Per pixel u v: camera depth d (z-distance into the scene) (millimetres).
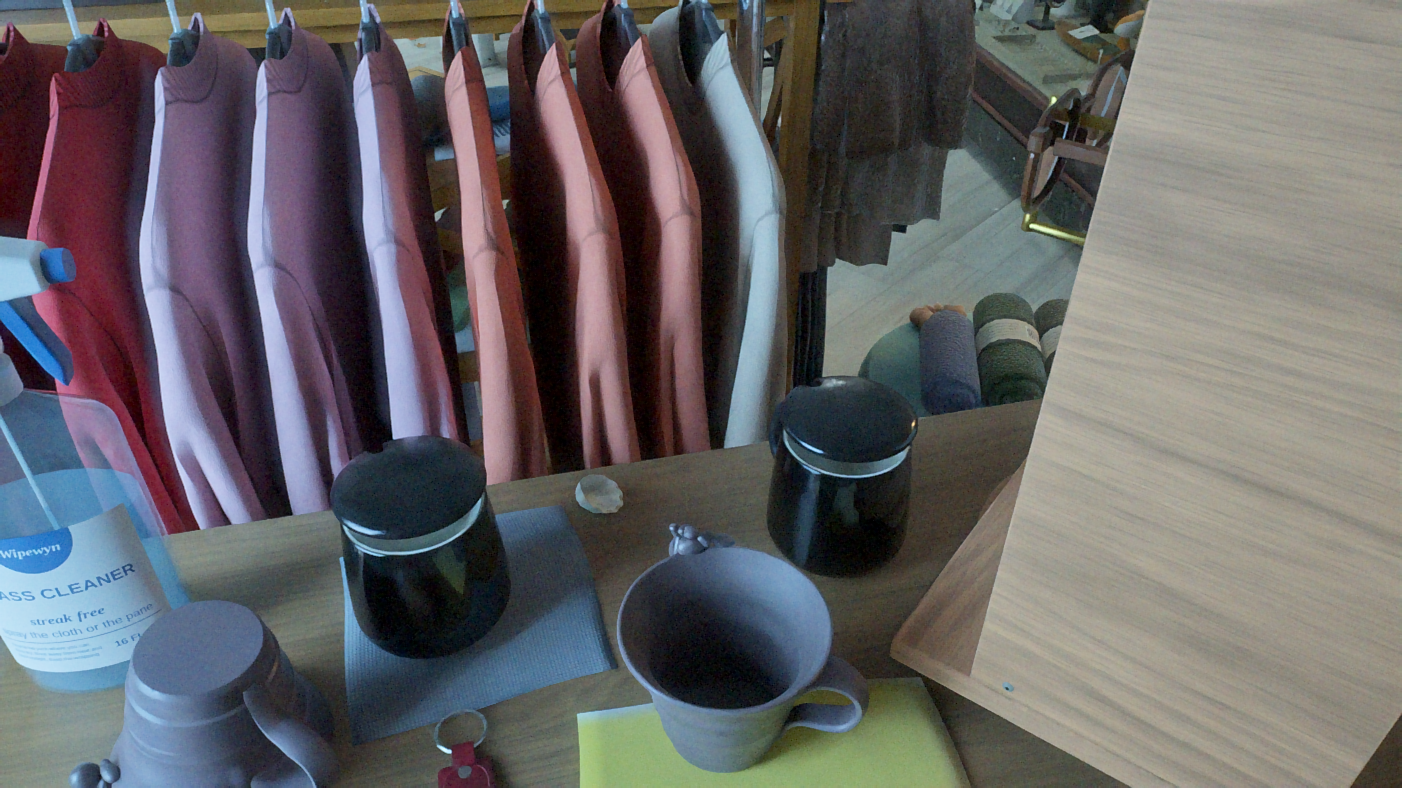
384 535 502
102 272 660
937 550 647
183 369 633
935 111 1556
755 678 541
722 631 538
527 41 1023
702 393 802
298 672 562
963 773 512
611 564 634
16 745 521
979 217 3237
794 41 1435
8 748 520
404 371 707
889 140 1487
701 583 523
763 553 521
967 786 506
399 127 743
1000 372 1587
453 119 734
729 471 710
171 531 728
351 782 506
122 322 674
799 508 592
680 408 809
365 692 550
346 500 517
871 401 592
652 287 761
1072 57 3363
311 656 571
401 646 547
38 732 528
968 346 1663
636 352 1009
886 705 546
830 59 1462
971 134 3608
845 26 1433
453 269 1622
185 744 449
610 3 892
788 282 1678
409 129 900
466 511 519
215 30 1214
